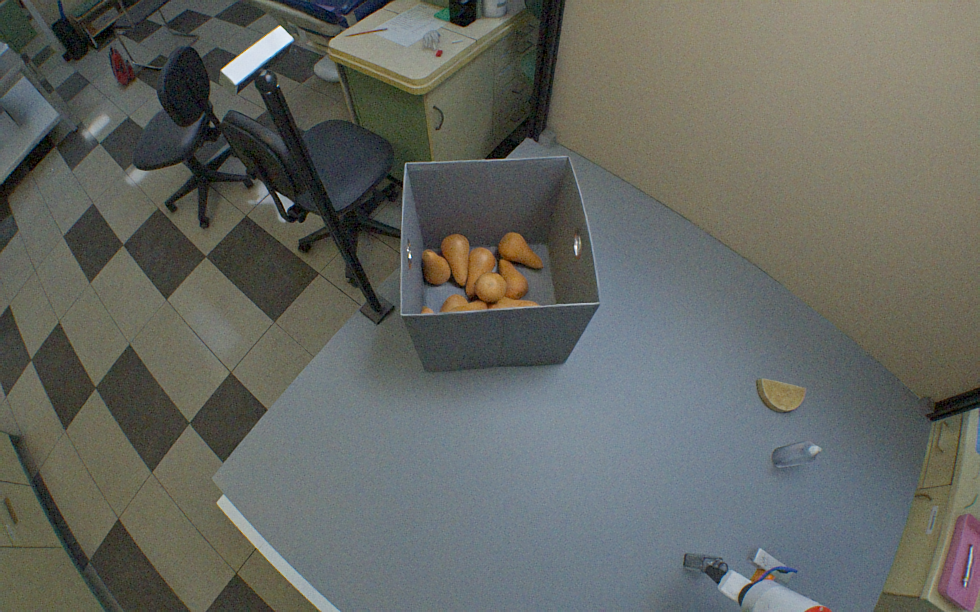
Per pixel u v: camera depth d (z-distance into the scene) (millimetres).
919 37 420
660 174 1085
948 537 684
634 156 1098
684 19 713
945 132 487
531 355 901
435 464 882
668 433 905
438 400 938
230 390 1713
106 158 2345
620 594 767
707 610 740
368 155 1556
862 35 495
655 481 863
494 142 2070
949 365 769
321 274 1943
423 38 1352
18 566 959
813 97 649
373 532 822
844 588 725
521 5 1524
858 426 891
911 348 844
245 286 1919
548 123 1208
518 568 795
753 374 957
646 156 1070
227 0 3191
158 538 1432
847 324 971
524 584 781
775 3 566
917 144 546
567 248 893
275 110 454
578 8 844
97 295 1903
